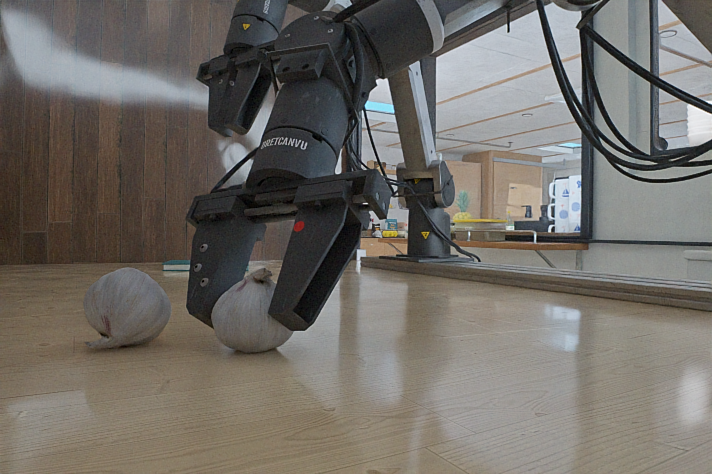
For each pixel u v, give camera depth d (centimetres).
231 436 17.5
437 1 38.9
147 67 105.5
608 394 22.5
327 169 34.3
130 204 104.4
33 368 25.2
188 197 110.4
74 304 46.8
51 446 16.2
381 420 19.3
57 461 15.1
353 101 37.4
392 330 37.1
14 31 93.0
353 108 37.5
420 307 48.6
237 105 53.8
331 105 36.0
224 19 113.5
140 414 19.4
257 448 16.6
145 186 105.8
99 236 101.5
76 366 25.8
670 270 147.9
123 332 29.1
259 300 28.7
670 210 148.0
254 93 56.4
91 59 100.0
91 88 100.1
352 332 36.2
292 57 37.0
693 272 109.5
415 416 19.8
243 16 55.8
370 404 21.1
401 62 40.0
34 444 16.2
